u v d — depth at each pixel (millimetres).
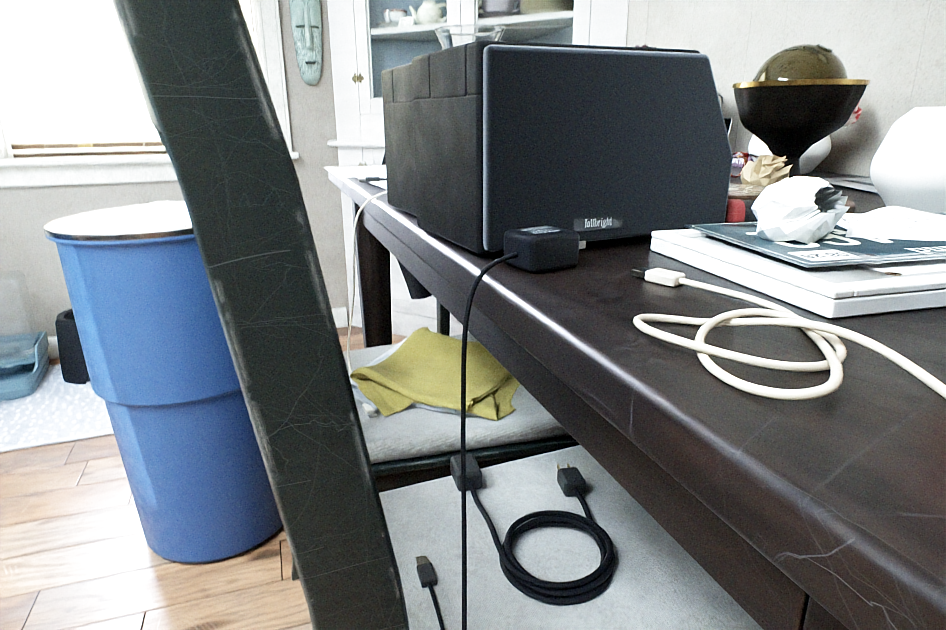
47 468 1607
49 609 1145
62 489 1516
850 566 171
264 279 236
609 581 556
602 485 707
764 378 269
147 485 1191
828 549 177
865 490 189
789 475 197
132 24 199
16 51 2057
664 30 1644
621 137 501
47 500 1472
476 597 544
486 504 674
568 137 481
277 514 1325
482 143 465
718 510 222
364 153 2397
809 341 312
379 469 805
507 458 875
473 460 716
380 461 810
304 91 2358
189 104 211
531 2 1955
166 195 2312
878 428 226
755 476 203
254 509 1265
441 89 513
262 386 248
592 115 484
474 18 2025
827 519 179
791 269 407
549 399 494
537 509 665
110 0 2101
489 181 465
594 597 541
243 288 235
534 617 522
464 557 442
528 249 443
